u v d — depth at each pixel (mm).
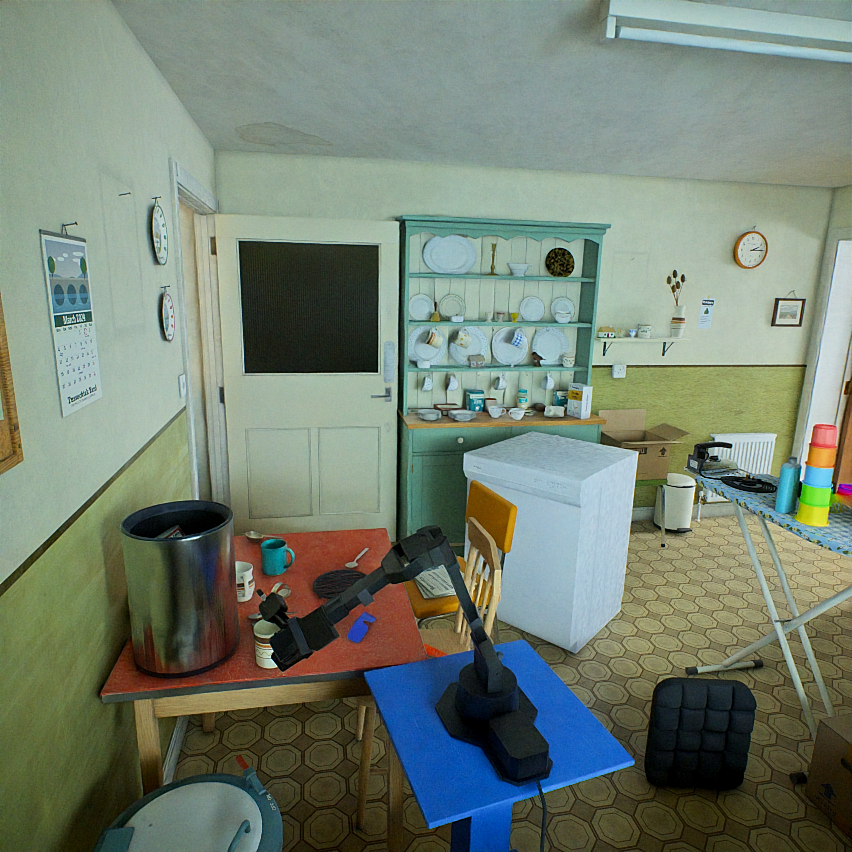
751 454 4361
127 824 1162
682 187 3893
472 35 1768
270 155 3394
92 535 1381
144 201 1888
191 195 2659
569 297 3888
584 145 3069
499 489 2802
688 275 4043
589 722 1248
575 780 1104
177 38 1836
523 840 1822
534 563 2740
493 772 1113
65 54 1288
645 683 2567
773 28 1584
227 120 2747
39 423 1125
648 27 1569
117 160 1626
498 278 3573
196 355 3567
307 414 3617
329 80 2182
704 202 3945
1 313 966
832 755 1899
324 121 2728
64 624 1217
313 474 3711
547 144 3065
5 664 983
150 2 1604
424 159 3487
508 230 3497
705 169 3593
